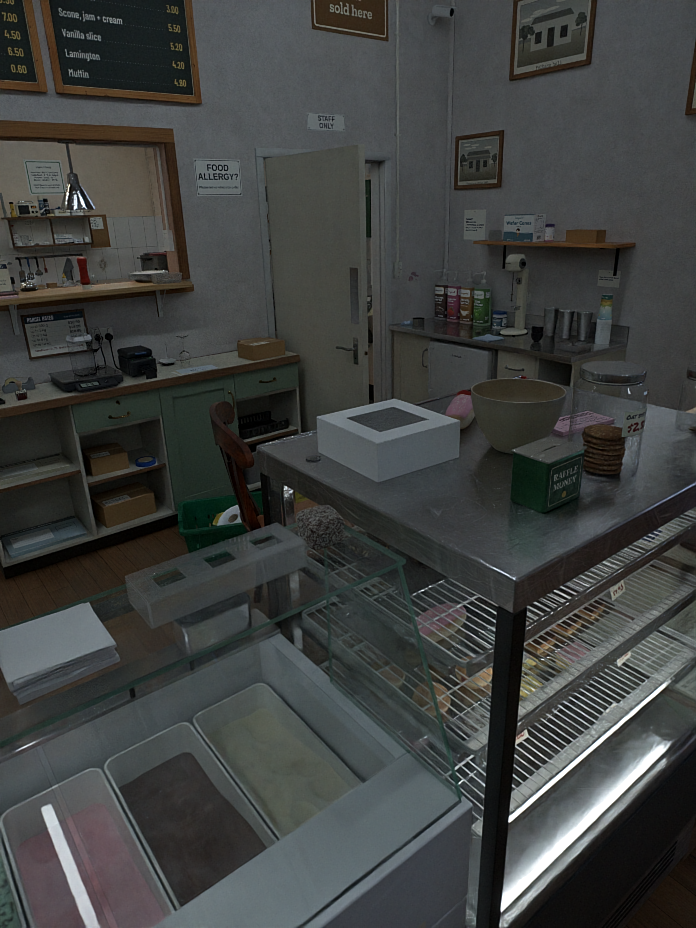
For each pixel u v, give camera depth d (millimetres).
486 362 4236
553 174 4181
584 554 933
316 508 1018
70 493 3738
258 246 4072
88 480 3462
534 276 4484
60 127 3212
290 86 3913
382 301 4853
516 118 4294
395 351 4957
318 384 4041
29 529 3569
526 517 1005
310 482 1196
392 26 4233
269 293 4197
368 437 1150
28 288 3420
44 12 3037
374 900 885
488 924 1088
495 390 1338
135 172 8966
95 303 3560
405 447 1163
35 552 3372
